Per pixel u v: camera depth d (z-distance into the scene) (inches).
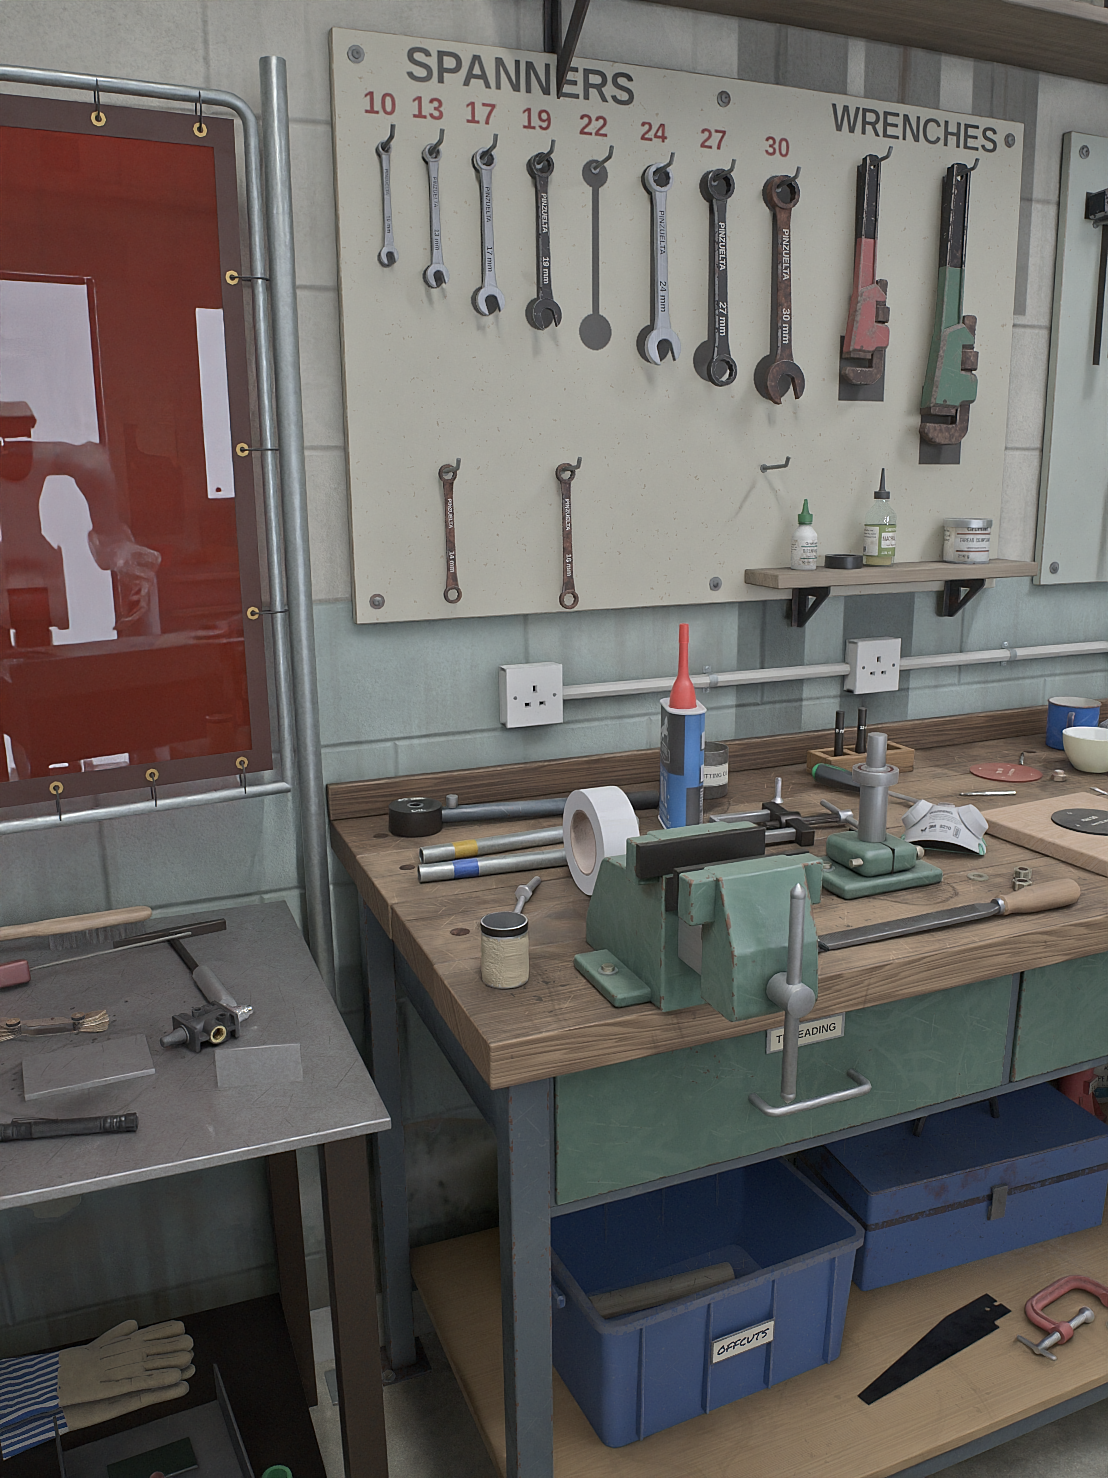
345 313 56.82
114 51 51.08
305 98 54.60
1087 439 76.56
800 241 65.34
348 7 54.39
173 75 52.22
